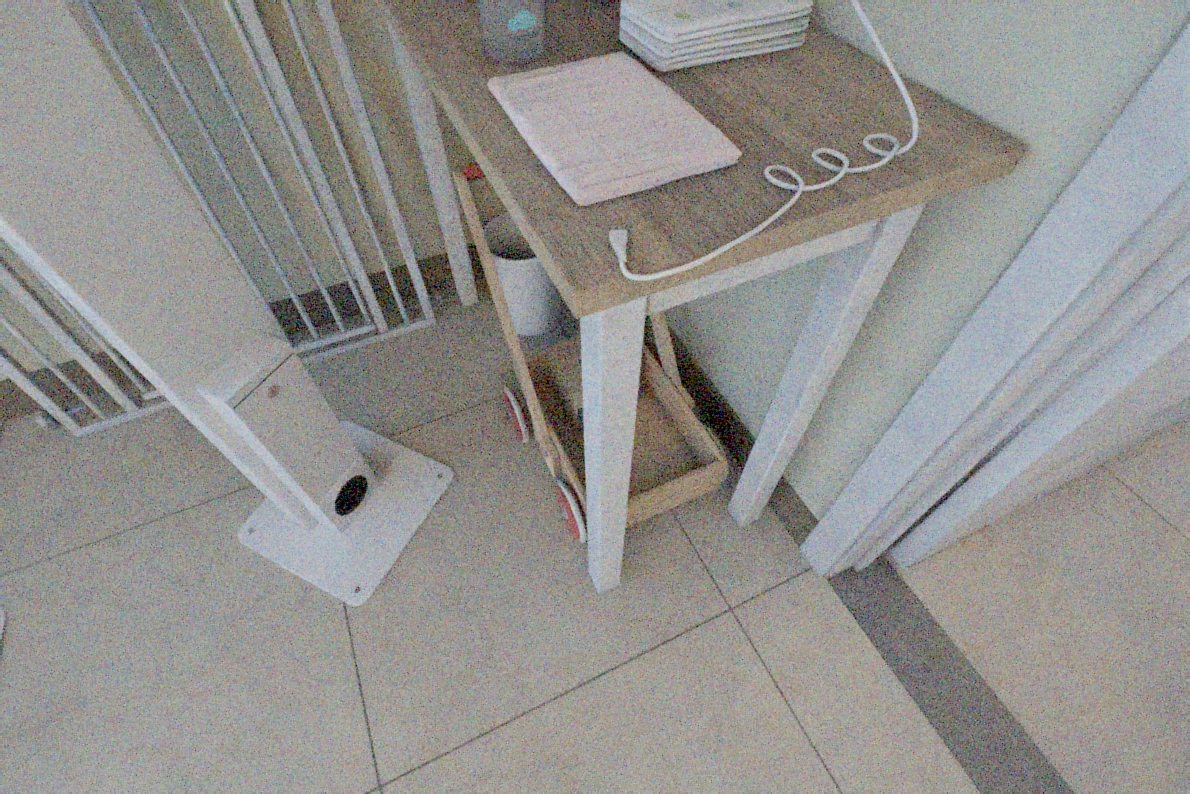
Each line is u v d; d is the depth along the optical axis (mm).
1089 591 980
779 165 440
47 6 486
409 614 972
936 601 973
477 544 1046
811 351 680
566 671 914
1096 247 437
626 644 938
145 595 997
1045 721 864
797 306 813
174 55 908
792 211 410
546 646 938
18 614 980
